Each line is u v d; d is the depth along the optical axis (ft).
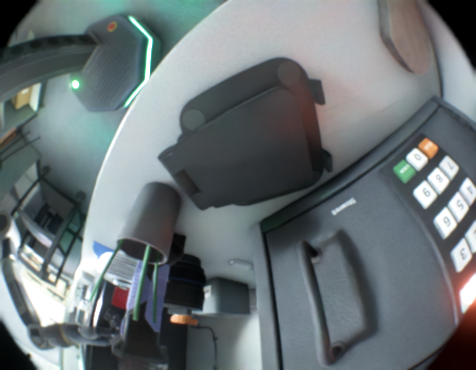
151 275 0.511
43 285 2.875
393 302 0.168
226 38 0.260
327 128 0.400
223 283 1.110
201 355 1.231
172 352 1.067
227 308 0.973
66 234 5.630
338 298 0.282
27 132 2.139
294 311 0.339
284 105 0.305
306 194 0.562
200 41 0.262
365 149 0.438
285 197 0.576
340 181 0.479
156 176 0.502
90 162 3.402
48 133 2.556
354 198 0.411
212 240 0.759
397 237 0.249
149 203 0.434
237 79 0.304
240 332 1.239
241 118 0.325
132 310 0.377
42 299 2.347
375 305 0.200
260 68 0.287
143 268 0.303
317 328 0.191
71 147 3.016
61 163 3.299
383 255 0.258
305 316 0.308
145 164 0.470
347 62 0.269
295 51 0.273
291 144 0.365
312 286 0.258
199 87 0.335
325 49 0.258
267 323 0.358
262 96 0.294
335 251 0.370
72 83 1.441
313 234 0.454
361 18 0.166
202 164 0.399
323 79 0.312
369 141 0.416
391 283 0.201
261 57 0.290
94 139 2.988
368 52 0.232
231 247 0.809
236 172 0.417
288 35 0.248
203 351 1.267
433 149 0.203
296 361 0.222
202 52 0.280
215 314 1.221
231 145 0.367
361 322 0.197
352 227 0.370
